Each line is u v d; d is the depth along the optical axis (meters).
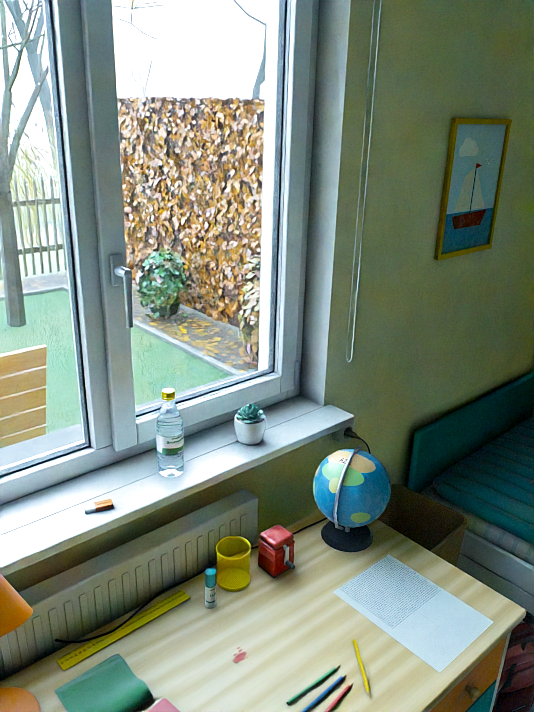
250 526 1.623
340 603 1.427
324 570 1.528
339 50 1.519
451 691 1.294
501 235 2.265
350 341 1.857
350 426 1.925
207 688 1.208
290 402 1.882
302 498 1.936
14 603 0.921
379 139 1.674
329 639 1.328
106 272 1.341
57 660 1.255
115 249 1.339
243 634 1.335
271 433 1.701
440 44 1.723
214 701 1.181
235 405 1.727
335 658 1.282
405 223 1.862
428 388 2.246
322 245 1.715
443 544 1.896
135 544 1.425
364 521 1.535
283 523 1.909
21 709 1.130
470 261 2.175
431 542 2.136
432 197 1.913
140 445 1.575
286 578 1.499
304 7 1.475
